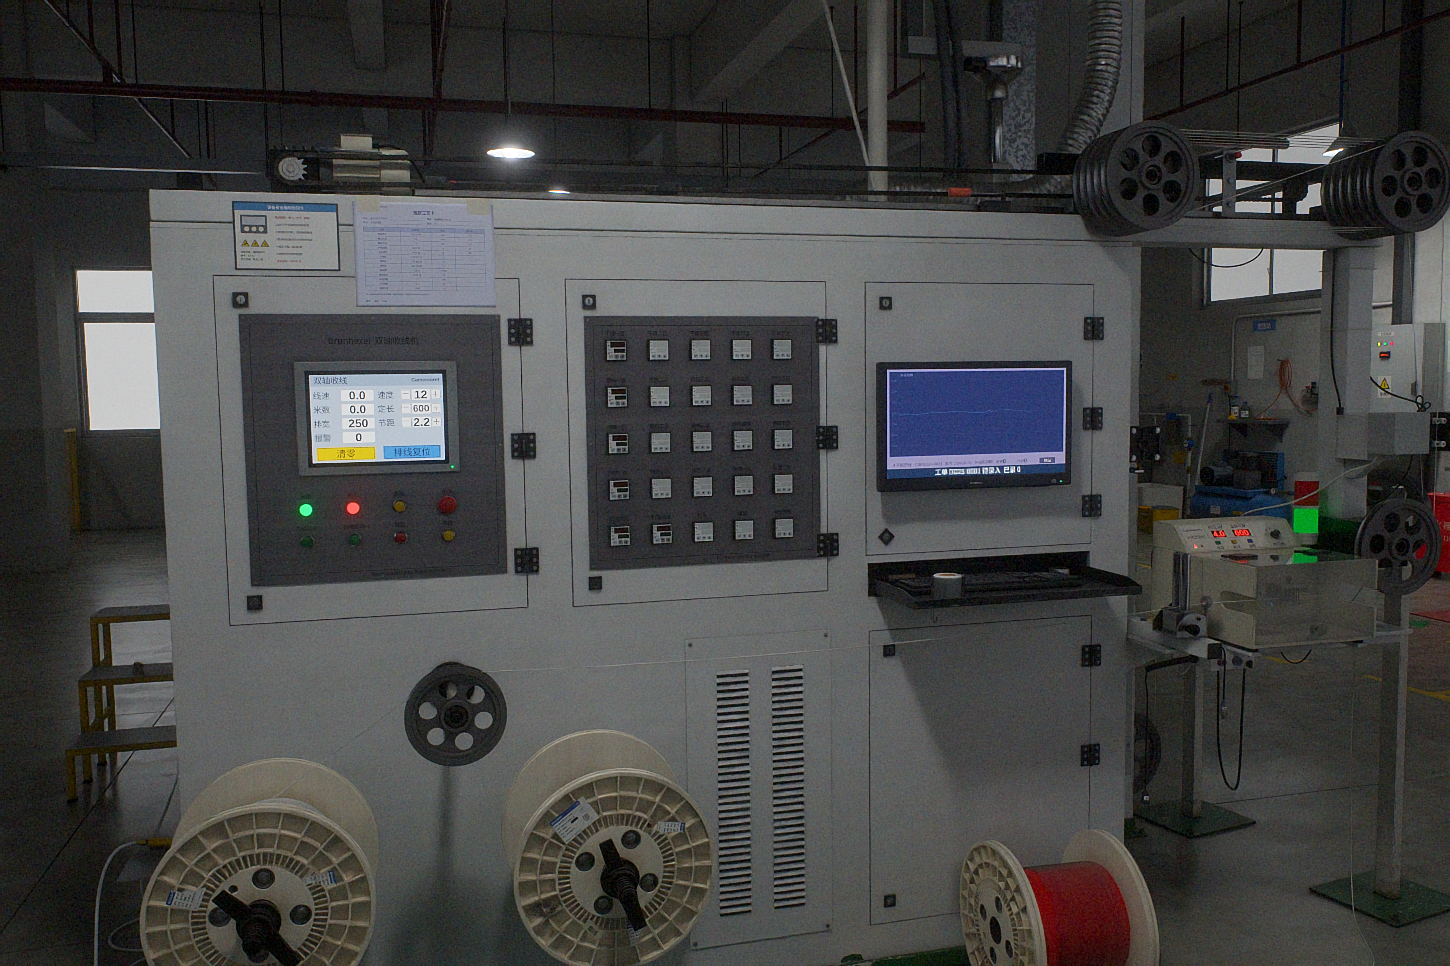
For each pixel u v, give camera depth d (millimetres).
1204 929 3181
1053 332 2928
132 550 11182
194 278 2409
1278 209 10696
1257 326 10820
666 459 2691
